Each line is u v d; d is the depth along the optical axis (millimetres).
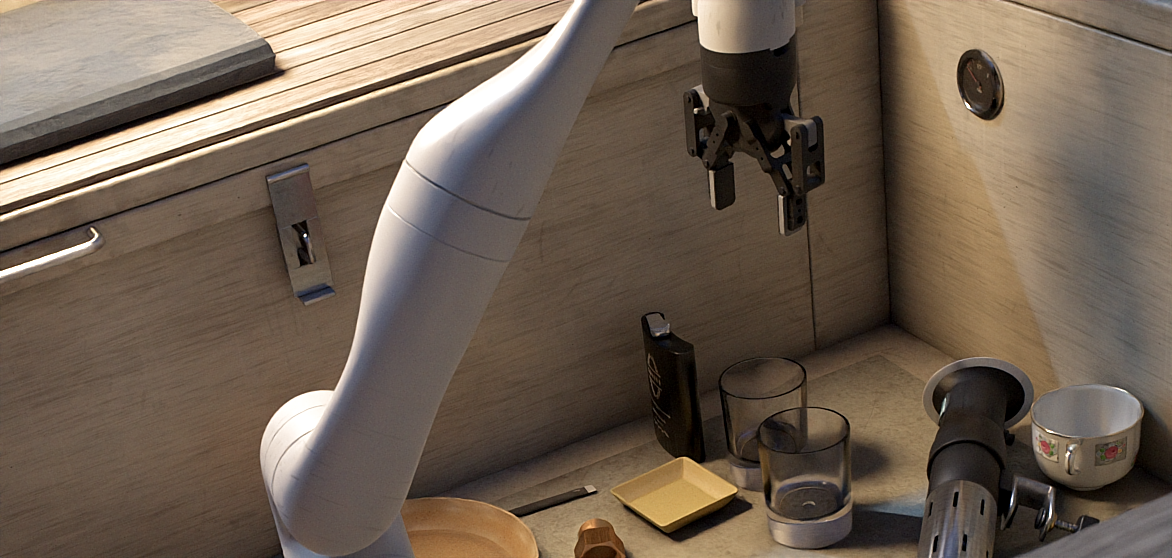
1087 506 1579
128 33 1678
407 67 1596
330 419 1244
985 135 1652
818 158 1486
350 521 1274
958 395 1638
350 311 1688
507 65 1611
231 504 1738
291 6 1817
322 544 1282
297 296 1638
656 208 1751
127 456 1677
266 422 1711
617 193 1729
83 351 1615
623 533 1688
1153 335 1535
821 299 1868
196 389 1670
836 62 1746
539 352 1780
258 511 1752
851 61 1752
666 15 1642
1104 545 848
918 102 1730
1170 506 863
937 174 1743
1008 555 1545
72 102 1590
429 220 1188
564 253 1739
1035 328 1685
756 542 1634
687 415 1730
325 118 1575
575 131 1684
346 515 1270
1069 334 1641
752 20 1438
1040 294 1660
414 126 1607
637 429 1837
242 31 1648
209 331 1649
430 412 1256
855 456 1715
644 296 1792
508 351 1767
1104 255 1557
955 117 1684
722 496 1689
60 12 1779
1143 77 1438
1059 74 1529
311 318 1678
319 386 1713
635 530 1688
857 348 1881
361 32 1703
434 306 1209
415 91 1592
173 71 1609
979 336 1773
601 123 1689
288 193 1590
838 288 1869
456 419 1782
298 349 1688
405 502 1755
